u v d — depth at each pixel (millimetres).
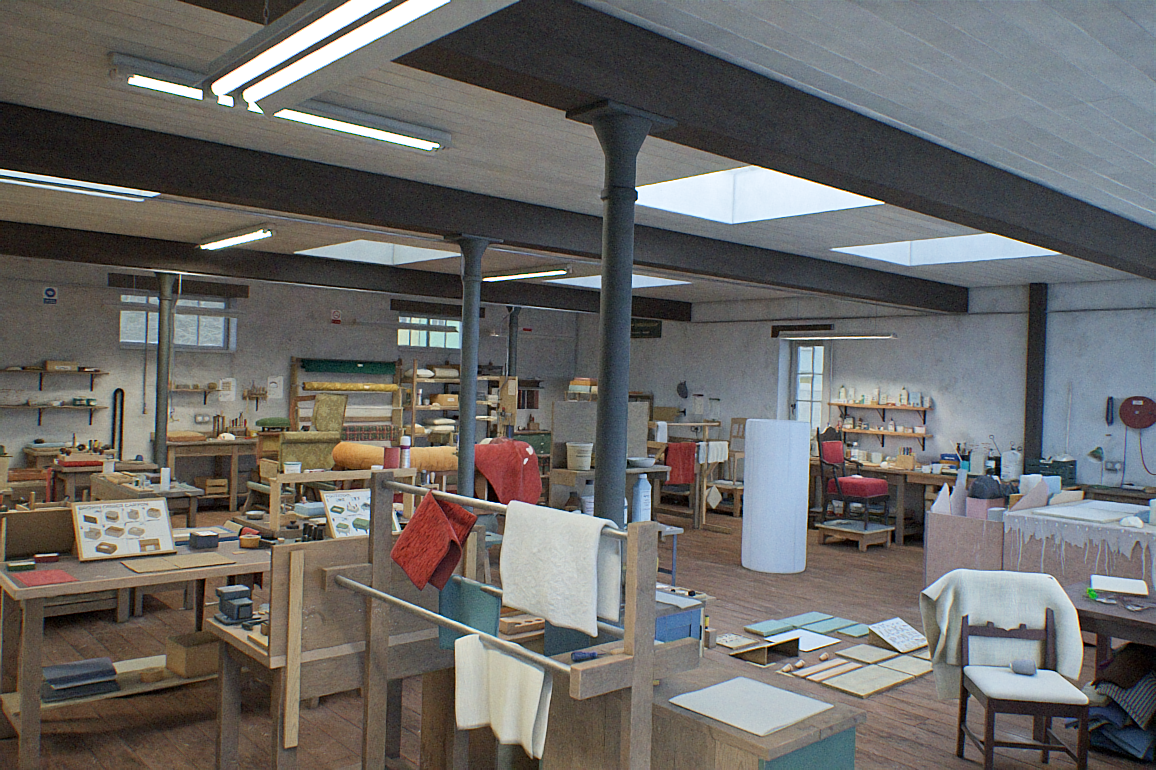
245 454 11470
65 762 4110
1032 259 8266
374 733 3066
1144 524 6598
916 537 11099
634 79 3114
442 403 13597
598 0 2934
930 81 3592
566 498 3732
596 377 15455
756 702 2568
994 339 10446
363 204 5538
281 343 12365
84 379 10790
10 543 4611
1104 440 9563
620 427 3189
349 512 5490
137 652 5708
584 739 2758
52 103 4309
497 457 8408
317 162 5342
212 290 11743
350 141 4831
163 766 4102
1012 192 5048
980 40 3164
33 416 10453
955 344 10788
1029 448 9994
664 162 5068
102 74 3848
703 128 3356
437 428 13526
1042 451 10026
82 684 4354
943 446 10870
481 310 14517
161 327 8929
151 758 4181
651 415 14428
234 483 11384
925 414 11041
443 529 2757
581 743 2768
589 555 2253
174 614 6606
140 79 3620
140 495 6476
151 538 4702
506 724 2253
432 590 3362
